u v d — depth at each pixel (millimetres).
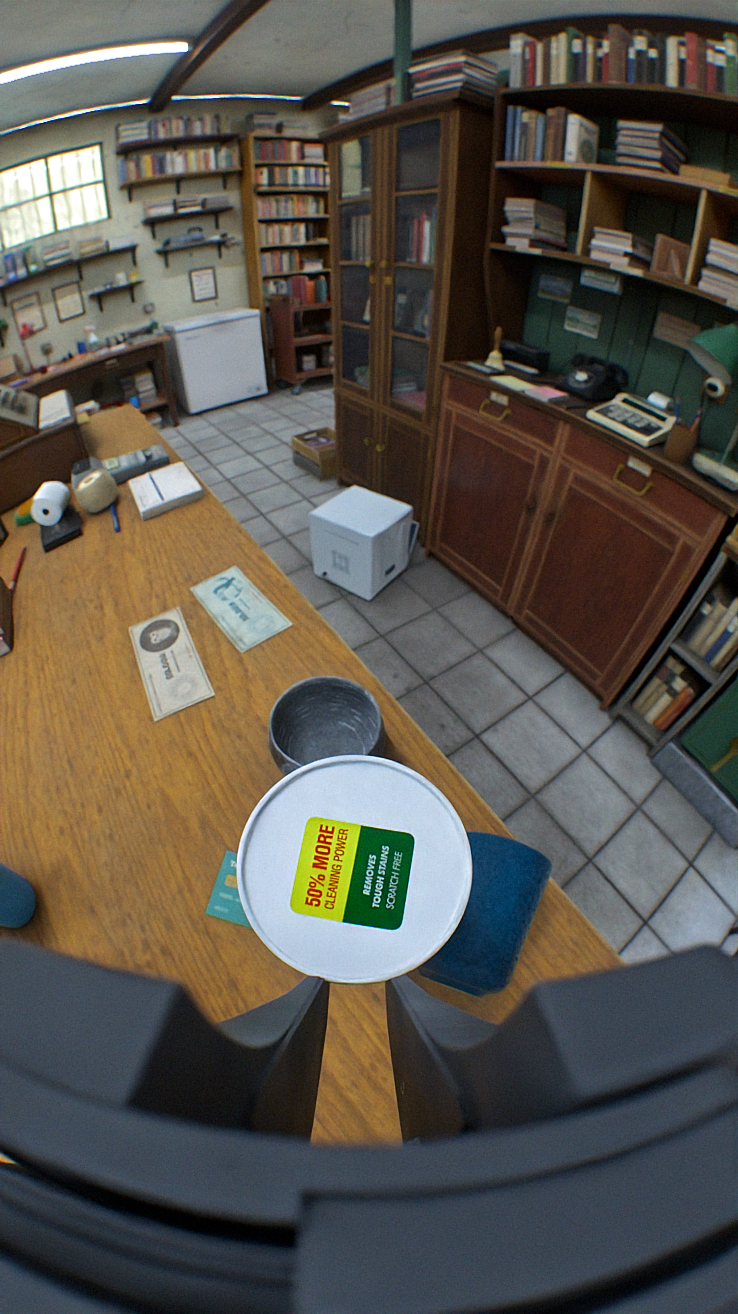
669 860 1176
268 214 2593
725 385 901
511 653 1724
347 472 2394
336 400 2117
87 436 957
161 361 2863
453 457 1612
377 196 1110
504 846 271
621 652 1354
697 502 901
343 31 763
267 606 521
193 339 2963
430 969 239
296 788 127
